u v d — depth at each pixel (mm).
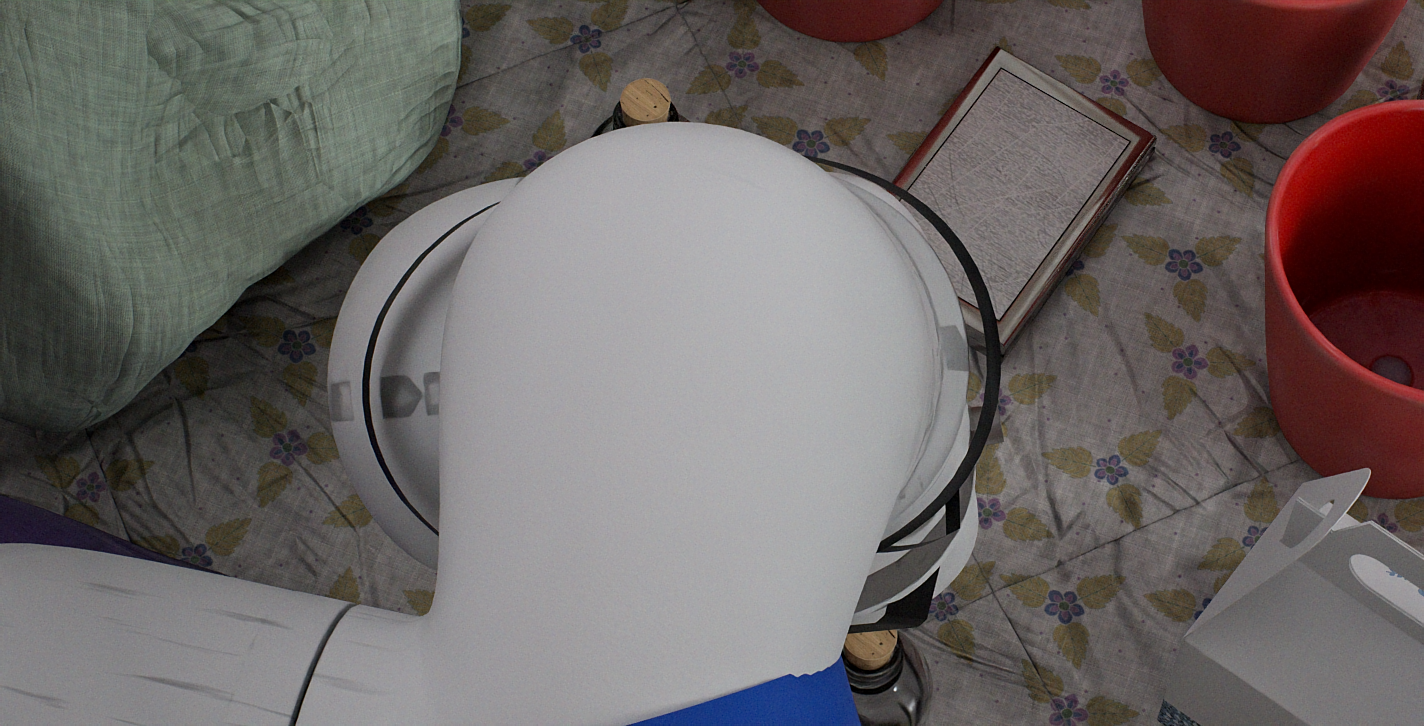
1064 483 1066
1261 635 967
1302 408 1036
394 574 1035
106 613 514
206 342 1068
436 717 503
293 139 1009
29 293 986
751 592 500
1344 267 1089
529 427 503
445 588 511
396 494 637
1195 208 1121
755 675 501
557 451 500
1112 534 1059
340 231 1092
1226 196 1125
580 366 502
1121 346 1093
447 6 1039
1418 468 1036
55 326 989
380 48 1024
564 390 502
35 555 530
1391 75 1154
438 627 511
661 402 500
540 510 499
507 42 1133
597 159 521
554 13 1140
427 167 1106
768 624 501
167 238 994
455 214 647
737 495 500
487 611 501
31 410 1013
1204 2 1065
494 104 1120
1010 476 1066
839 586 510
